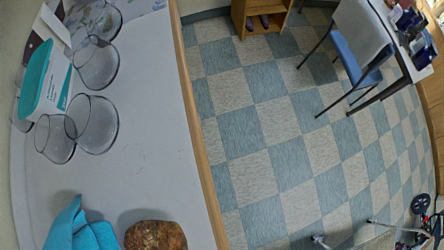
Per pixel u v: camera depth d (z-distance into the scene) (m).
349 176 1.095
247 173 1.136
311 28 1.429
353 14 0.557
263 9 1.129
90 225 0.214
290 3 1.054
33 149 0.282
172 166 0.272
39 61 0.218
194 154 0.276
